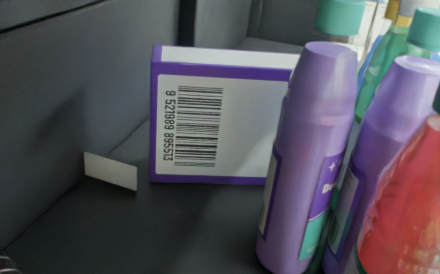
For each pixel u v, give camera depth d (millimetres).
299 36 1130
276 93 429
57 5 362
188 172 468
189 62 409
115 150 523
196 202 448
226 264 376
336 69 280
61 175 428
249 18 1118
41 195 403
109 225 405
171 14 607
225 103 429
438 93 191
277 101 433
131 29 501
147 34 546
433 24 258
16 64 331
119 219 414
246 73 415
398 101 275
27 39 337
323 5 274
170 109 428
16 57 329
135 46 521
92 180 465
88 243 382
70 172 443
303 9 1096
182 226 414
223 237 405
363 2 271
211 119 437
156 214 426
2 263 353
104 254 372
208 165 465
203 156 459
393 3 455
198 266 370
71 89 411
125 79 515
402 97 274
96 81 452
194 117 434
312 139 294
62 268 354
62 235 388
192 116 434
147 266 365
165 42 609
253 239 407
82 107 437
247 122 442
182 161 460
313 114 288
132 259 370
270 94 429
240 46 1055
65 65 392
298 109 293
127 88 526
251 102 431
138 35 522
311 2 1083
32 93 357
